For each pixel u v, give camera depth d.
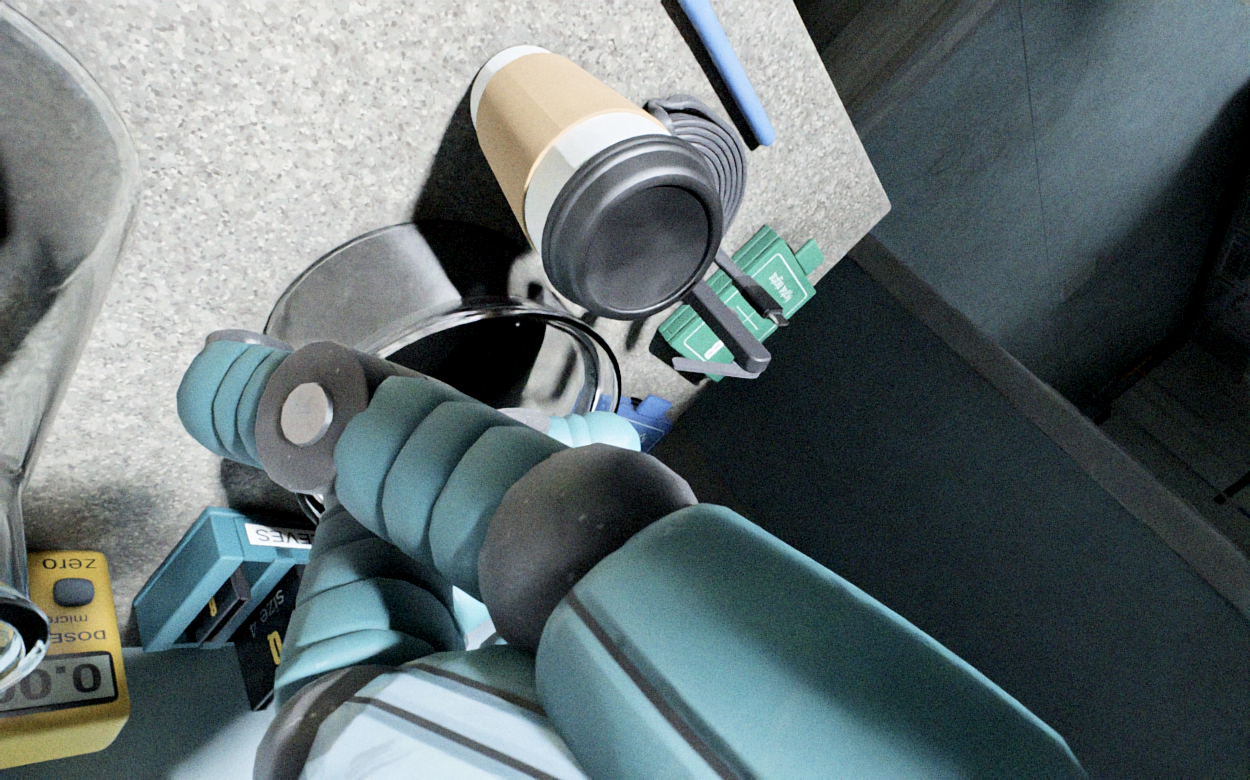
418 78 0.255
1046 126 2.207
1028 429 1.373
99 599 0.313
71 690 0.280
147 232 0.244
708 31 0.292
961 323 1.465
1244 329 4.481
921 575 1.418
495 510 0.052
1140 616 1.224
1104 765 1.208
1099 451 1.292
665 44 0.297
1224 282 4.119
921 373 1.500
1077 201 2.725
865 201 0.456
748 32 0.315
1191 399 5.089
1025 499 1.351
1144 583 1.230
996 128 2.069
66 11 0.193
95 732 0.284
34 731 0.266
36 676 0.276
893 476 1.486
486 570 0.051
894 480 1.483
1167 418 5.139
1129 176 2.810
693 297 0.320
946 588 1.390
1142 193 3.007
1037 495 1.342
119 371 0.275
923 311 1.508
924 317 1.504
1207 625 1.176
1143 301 4.226
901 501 1.467
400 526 0.057
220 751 0.393
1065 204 2.688
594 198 0.207
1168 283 4.227
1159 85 2.398
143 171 0.230
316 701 0.051
